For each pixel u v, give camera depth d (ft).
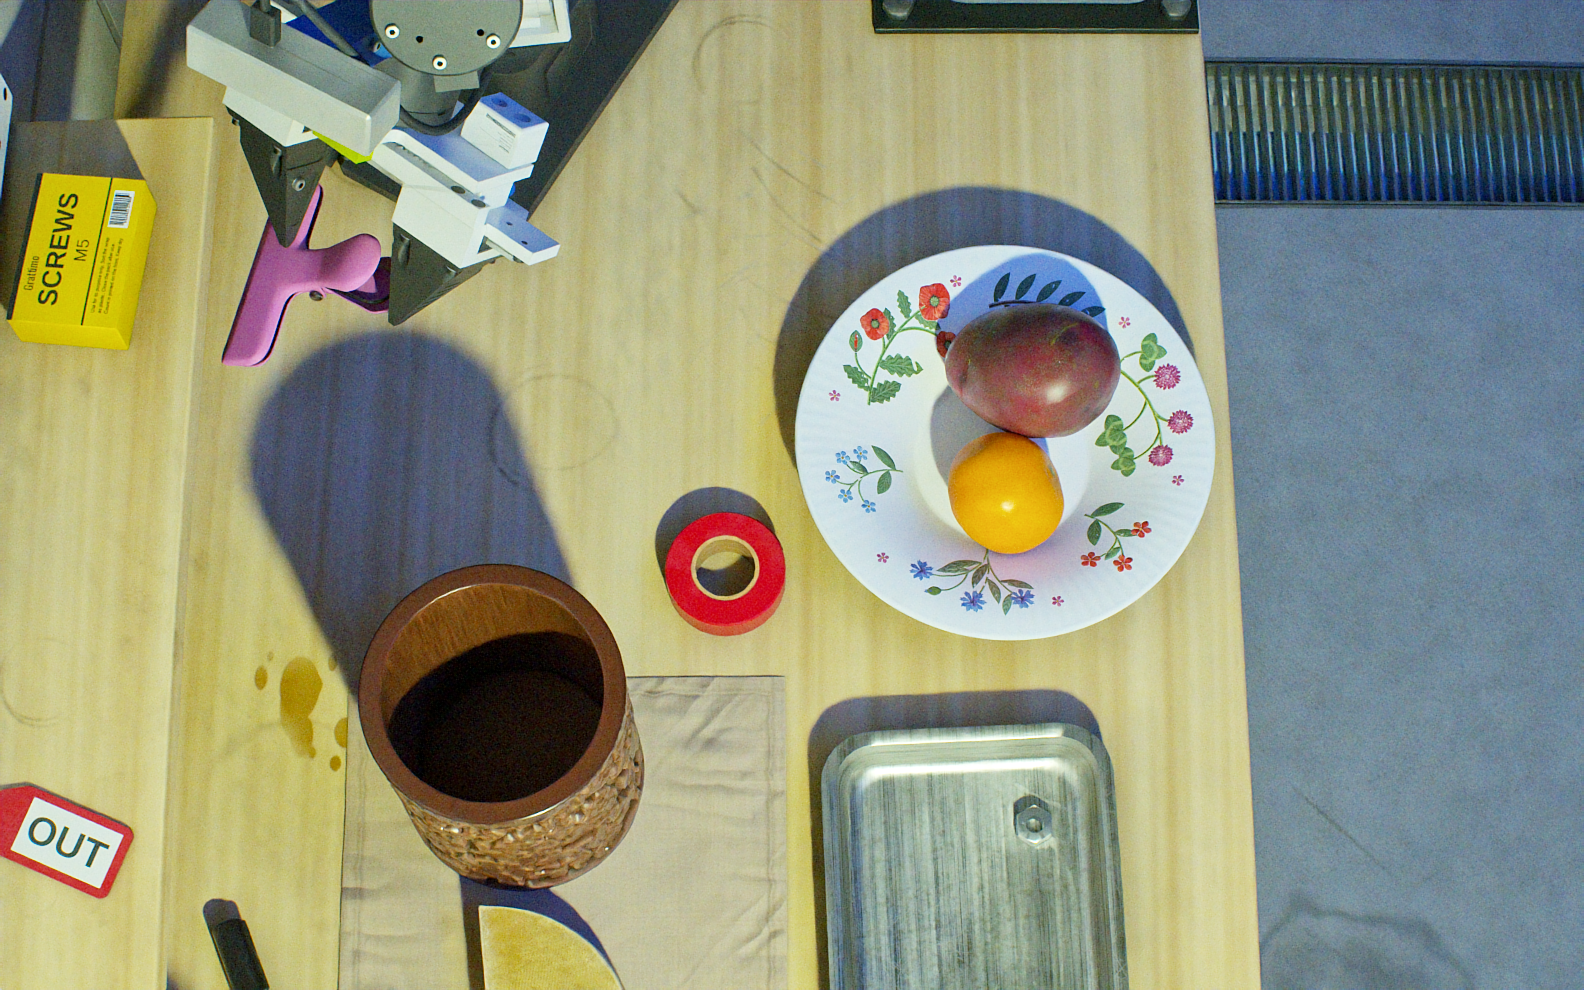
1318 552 7.583
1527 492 7.637
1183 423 4.587
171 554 3.811
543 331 4.792
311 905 4.455
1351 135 8.267
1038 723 4.467
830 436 4.587
